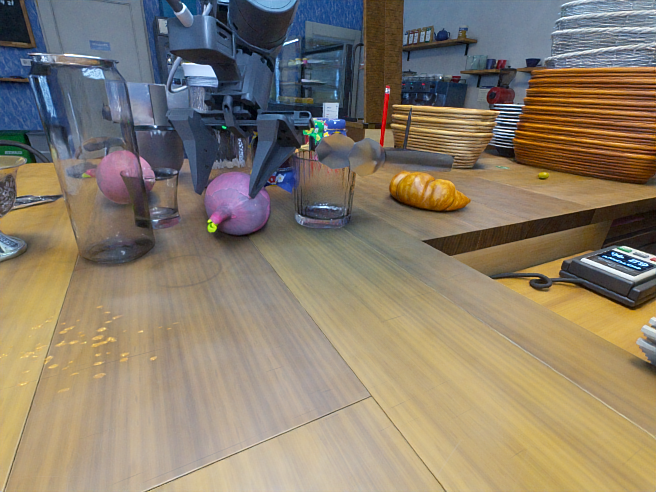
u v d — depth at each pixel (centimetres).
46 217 41.4
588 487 15.0
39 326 22.9
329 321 25.1
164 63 375.9
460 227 45.9
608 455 16.4
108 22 383.0
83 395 18.0
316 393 19.0
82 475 14.4
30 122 388.0
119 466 14.8
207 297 27.2
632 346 37.7
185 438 16.1
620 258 50.6
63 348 21.2
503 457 16.1
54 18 361.4
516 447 16.6
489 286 31.3
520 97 326.3
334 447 16.1
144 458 15.1
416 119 88.2
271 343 22.6
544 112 90.2
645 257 51.3
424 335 24.2
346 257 35.4
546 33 297.7
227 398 18.3
